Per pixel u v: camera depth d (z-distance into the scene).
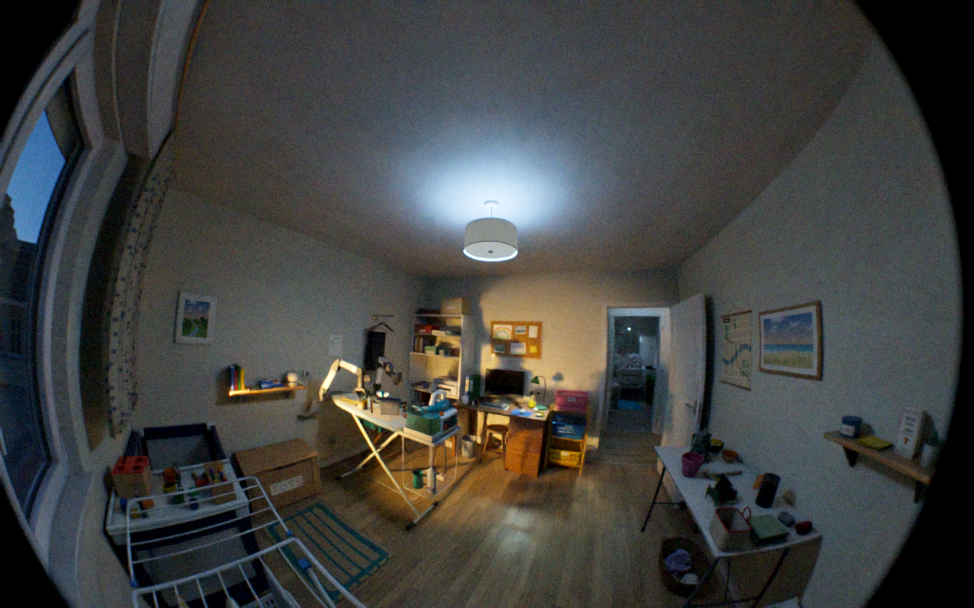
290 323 1.865
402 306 3.322
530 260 2.588
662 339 3.120
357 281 2.603
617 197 1.201
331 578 0.338
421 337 3.418
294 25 0.311
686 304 1.745
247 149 0.780
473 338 3.348
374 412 1.791
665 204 1.140
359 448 2.468
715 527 0.420
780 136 0.349
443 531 1.377
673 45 0.304
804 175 0.355
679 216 1.219
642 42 0.341
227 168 0.865
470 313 3.376
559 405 2.418
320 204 1.446
